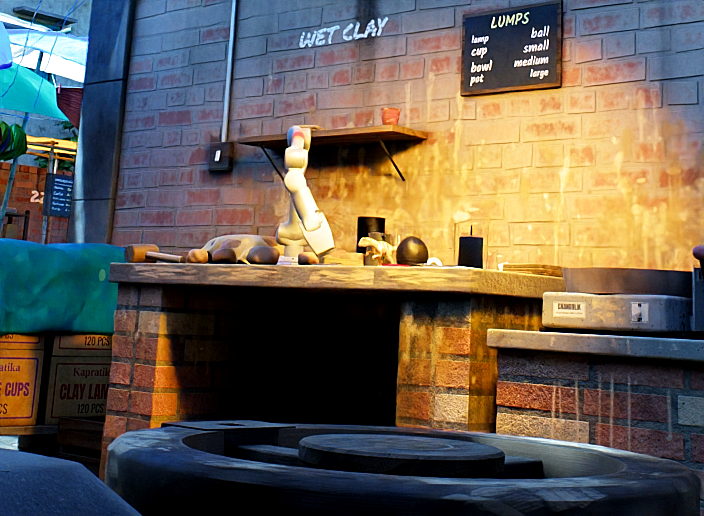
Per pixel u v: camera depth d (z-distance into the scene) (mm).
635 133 3975
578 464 1956
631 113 4000
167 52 5648
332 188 4791
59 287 4931
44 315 4841
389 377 4415
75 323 4971
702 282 3211
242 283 3978
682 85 3899
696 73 3876
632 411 3078
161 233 5399
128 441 1726
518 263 4159
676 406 3008
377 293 3940
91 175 5774
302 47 5064
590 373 3178
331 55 4950
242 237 4498
